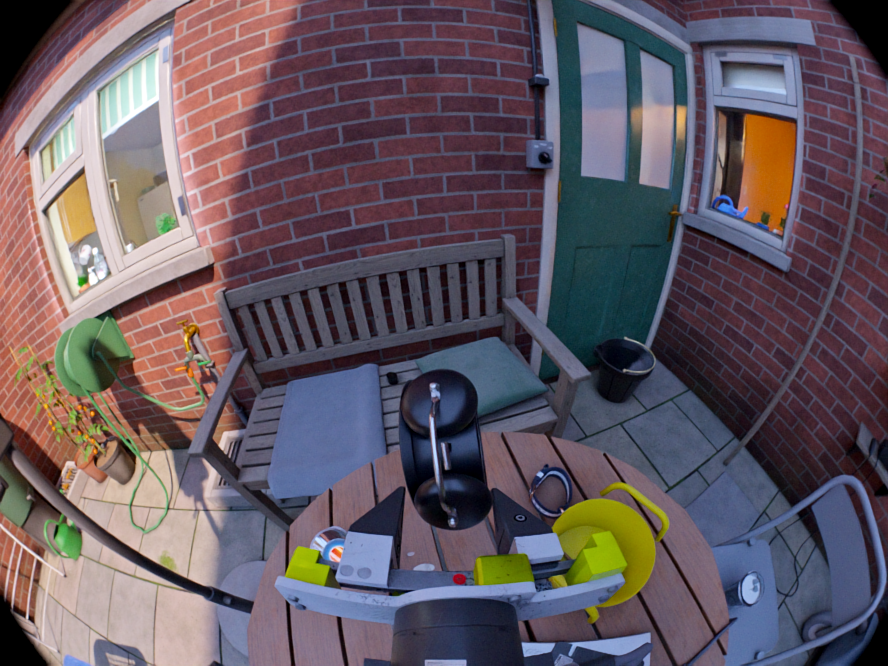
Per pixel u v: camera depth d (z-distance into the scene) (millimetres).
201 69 416
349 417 937
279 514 898
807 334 632
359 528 131
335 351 1100
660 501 357
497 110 808
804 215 516
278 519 886
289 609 261
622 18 559
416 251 995
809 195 451
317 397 1022
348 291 1007
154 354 917
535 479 404
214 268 849
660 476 1046
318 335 1136
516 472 449
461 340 1337
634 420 1338
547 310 1366
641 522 286
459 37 615
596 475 423
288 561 326
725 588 315
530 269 1217
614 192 1085
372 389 1025
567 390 828
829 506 193
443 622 73
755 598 217
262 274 929
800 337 674
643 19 539
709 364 1284
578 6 539
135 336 835
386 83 678
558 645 205
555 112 828
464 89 742
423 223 999
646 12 512
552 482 426
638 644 179
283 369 1176
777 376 824
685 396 1414
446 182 931
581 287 1353
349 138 761
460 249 1030
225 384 809
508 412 929
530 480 434
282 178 769
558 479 429
